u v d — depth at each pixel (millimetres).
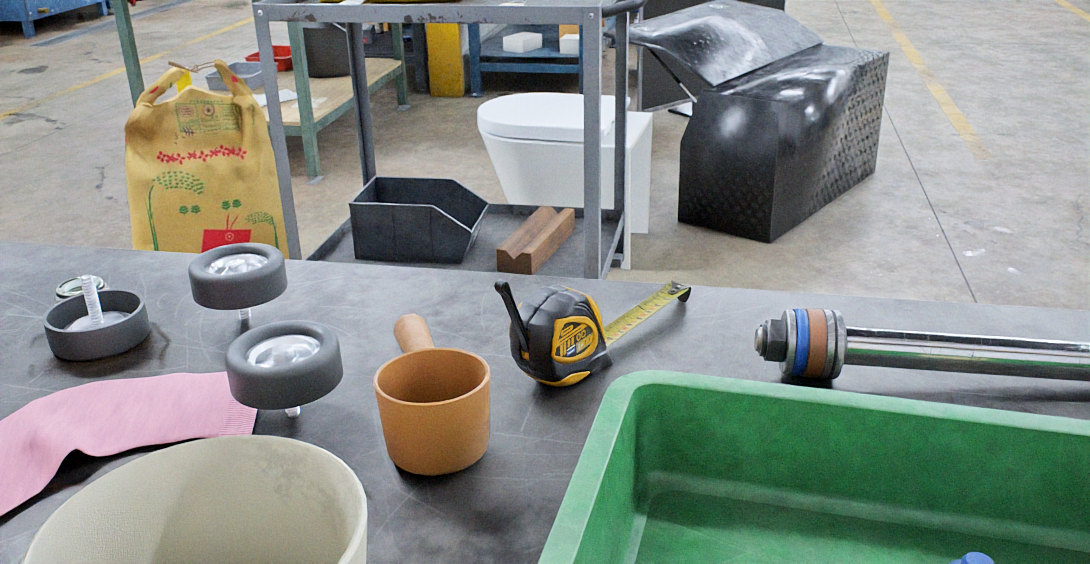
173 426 511
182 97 2304
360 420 519
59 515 331
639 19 3932
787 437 434
